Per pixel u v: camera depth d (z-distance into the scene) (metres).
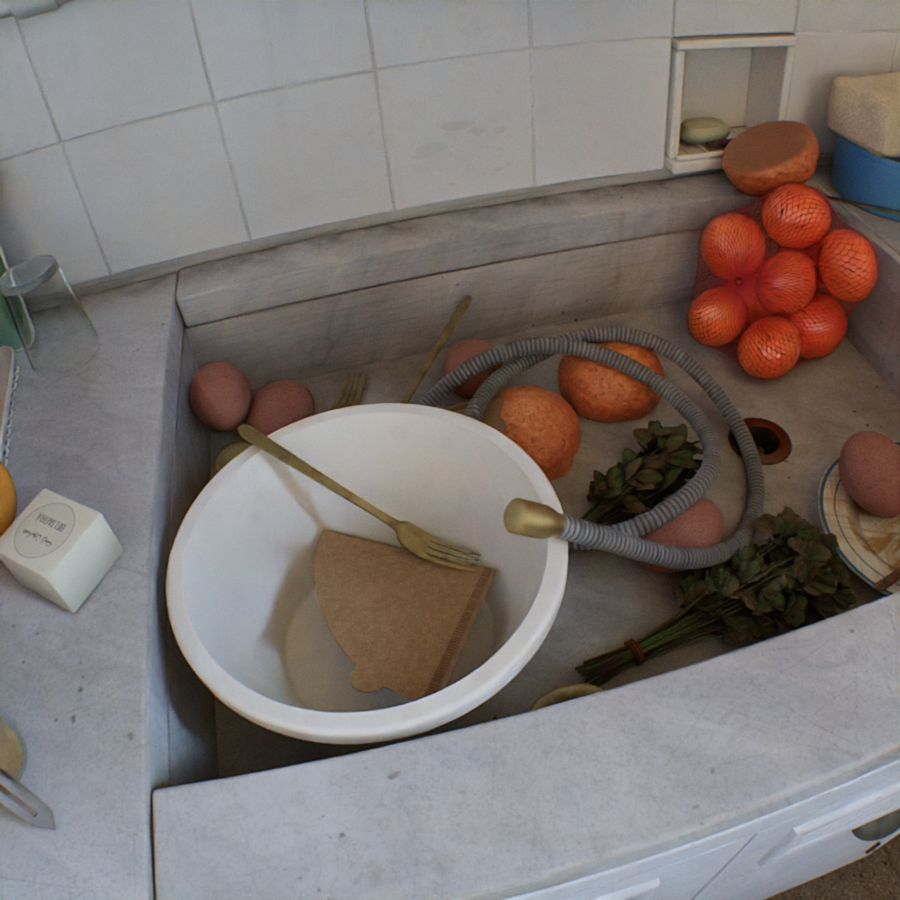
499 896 0.335
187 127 0.644
